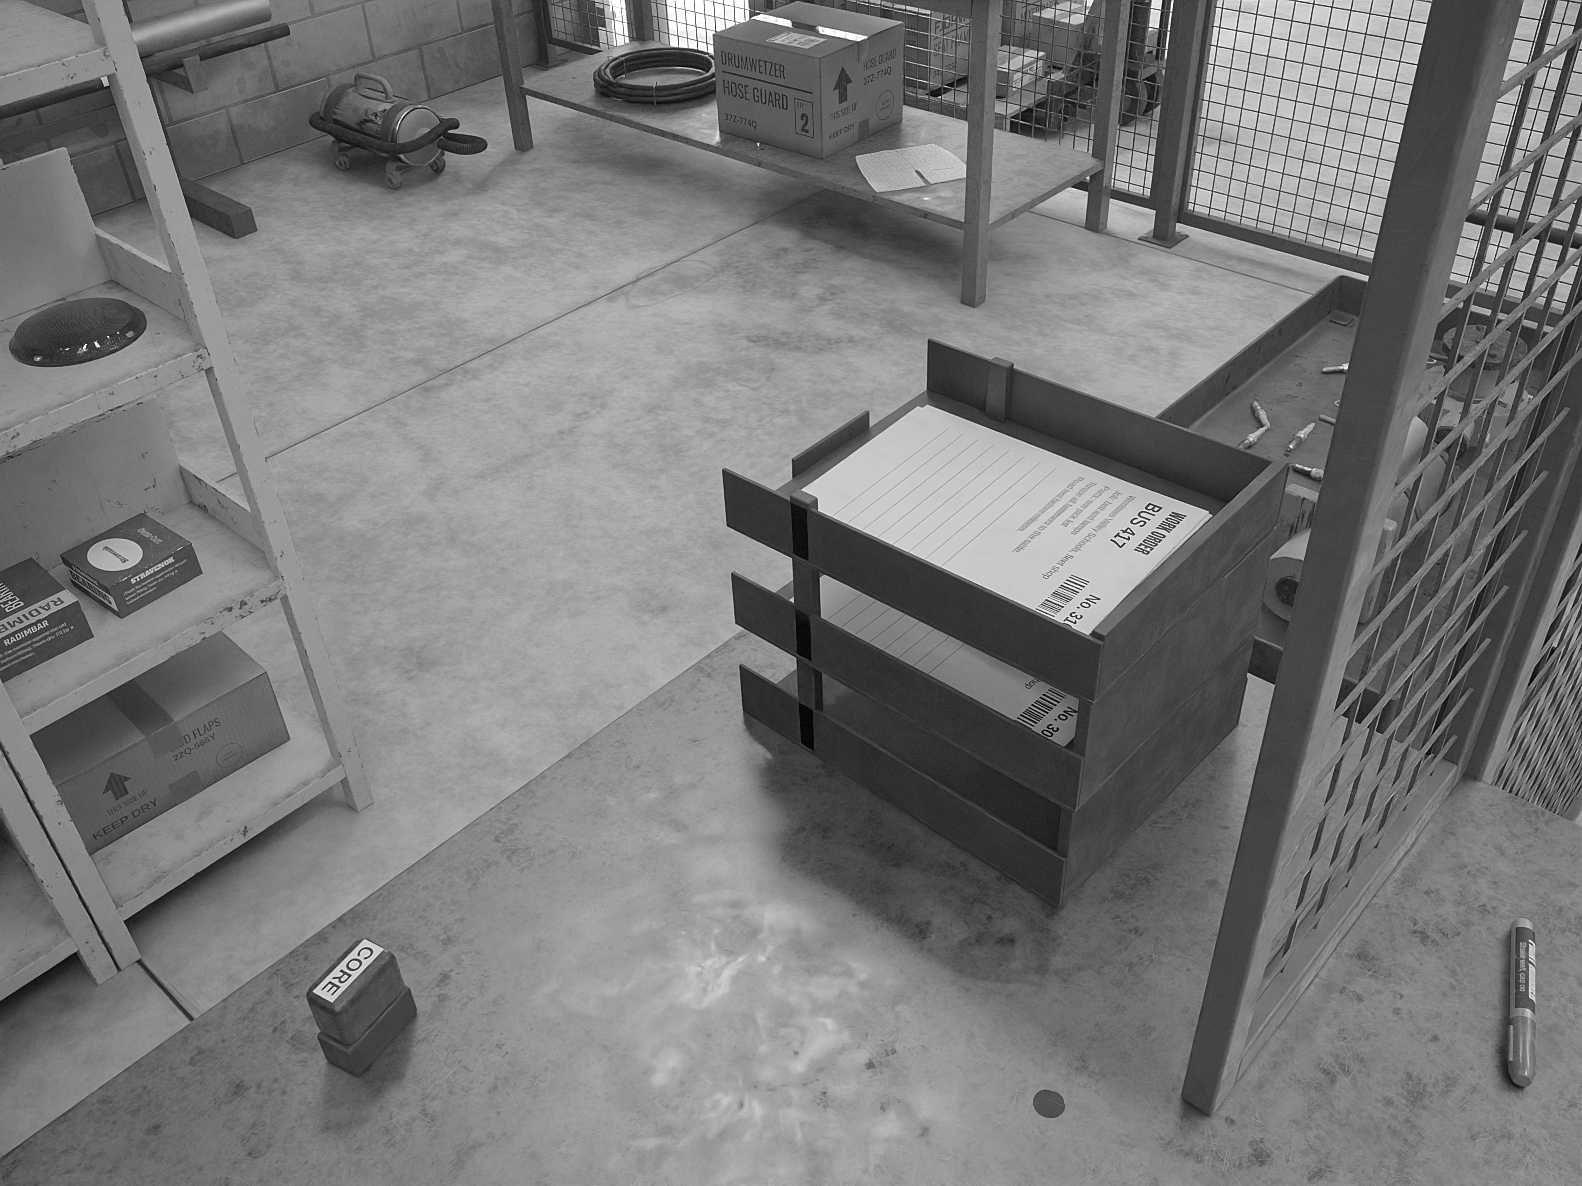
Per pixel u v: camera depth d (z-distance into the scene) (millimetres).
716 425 3487
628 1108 964
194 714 2317
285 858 2426
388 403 3640
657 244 4339
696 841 1152
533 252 4331
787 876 1119
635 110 4631
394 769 2586
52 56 1671
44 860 2067
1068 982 1030
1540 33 599
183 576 2177
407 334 3938
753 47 4181
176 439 3542
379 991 980
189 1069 1003
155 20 4366
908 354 3729
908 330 3834
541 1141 948
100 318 1952
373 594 3004
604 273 4193
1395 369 596
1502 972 1021
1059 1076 970
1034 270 4090
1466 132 534
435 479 3348
